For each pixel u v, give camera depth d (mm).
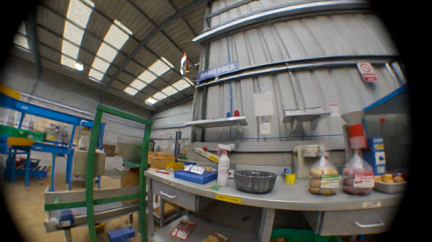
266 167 963
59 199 411
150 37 3909
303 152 659
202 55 1914
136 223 1076
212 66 1709
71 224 389
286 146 910
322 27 845
